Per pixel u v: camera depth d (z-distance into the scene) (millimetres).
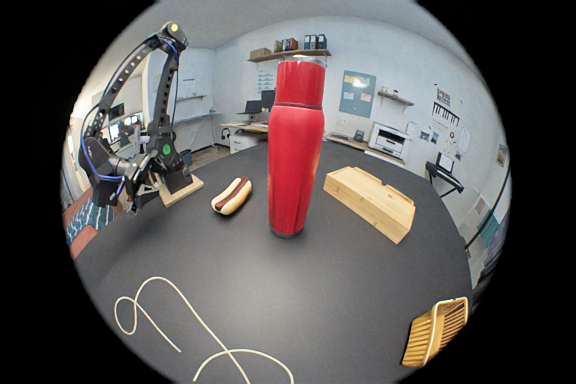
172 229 257
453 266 137
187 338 76
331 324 134
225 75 2033
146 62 878
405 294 147
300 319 146
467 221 712
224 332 111
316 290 191
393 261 224
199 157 2501
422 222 322
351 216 353
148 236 216
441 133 819
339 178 414
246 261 231
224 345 90
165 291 133
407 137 901
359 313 143
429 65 470
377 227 309
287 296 181
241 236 279
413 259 214
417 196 466
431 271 166
